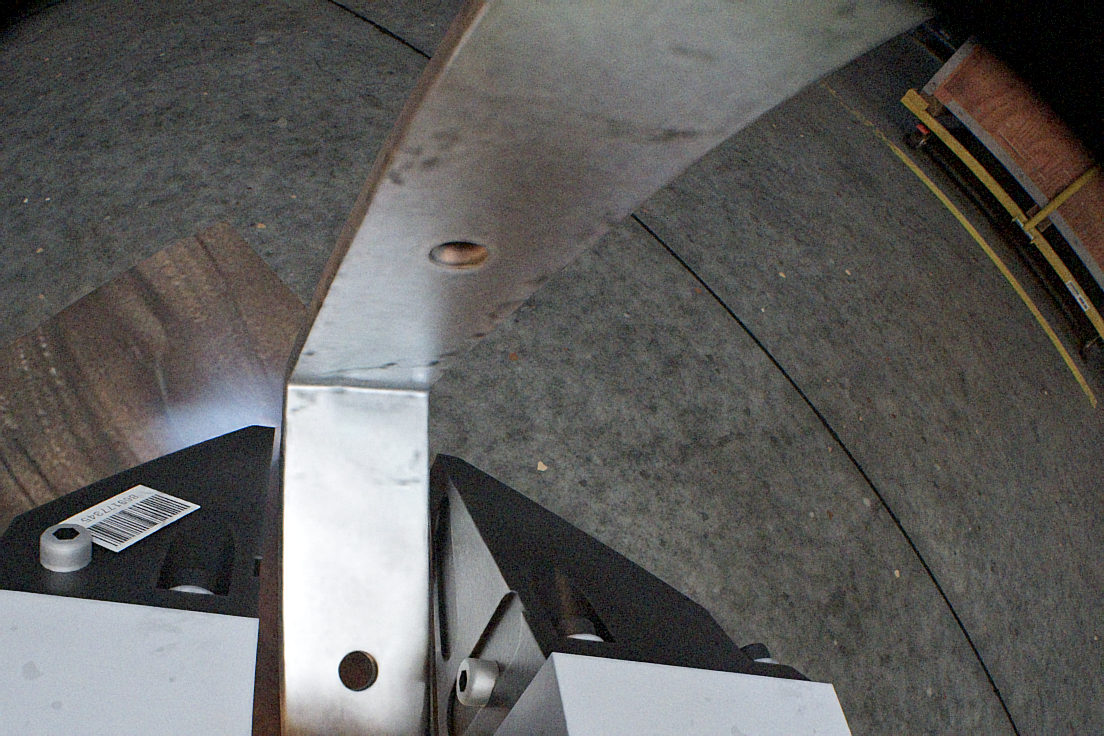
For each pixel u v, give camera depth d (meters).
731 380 1.169
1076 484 1.471
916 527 1.212
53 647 0.055
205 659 0.060
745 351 1.197
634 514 1.057
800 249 1.333
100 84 1.044
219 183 1.036
